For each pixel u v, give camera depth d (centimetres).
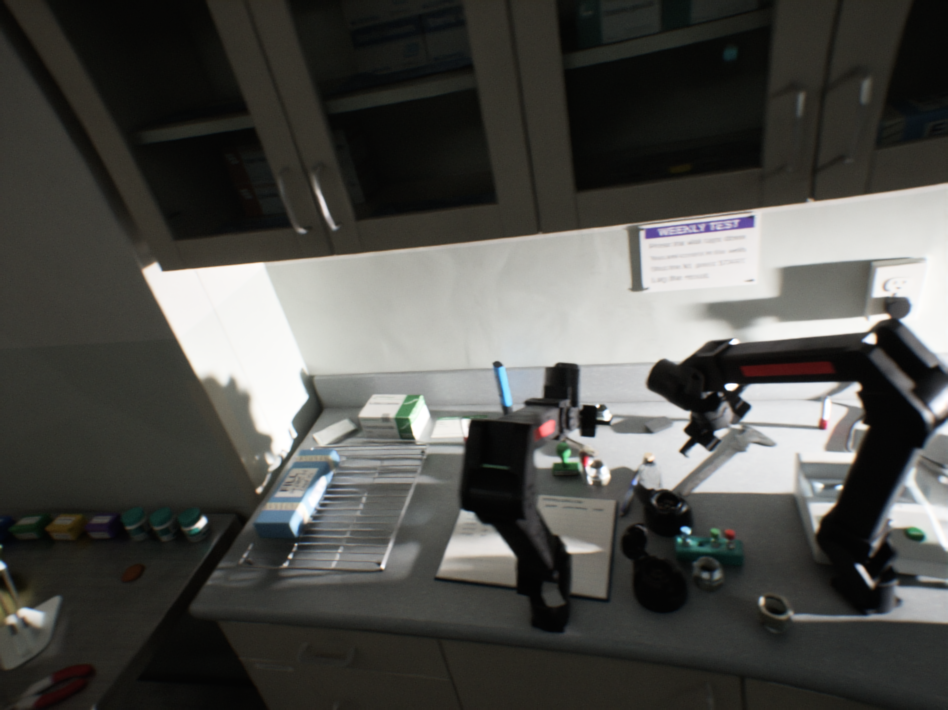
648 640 94.8
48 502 163.5
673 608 97.5
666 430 132.8
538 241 129.2
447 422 150.4
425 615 106.2
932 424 72.9
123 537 146.5
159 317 120.6
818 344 80.2
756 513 110.4
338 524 128.9
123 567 138.1
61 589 137.0
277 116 92.5
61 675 117.5
